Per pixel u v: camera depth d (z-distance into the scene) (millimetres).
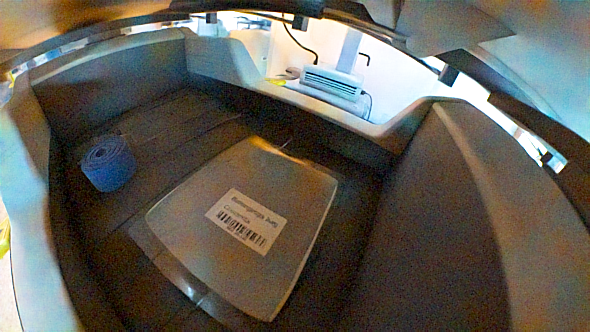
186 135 324
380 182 329
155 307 120
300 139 382
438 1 89
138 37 289
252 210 211
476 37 87
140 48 299
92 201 169
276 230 198
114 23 240
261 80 436
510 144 82
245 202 217
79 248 115
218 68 405
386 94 918
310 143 378
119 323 90
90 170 155
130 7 279
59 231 91
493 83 181
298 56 1053
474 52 154
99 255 130
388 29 127
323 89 678
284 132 391
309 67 640
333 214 252
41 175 95
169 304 128
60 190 135
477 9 70
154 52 340
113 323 82
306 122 371
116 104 320
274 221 206
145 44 305
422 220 123
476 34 86
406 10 112
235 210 206
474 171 83
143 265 144
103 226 156
